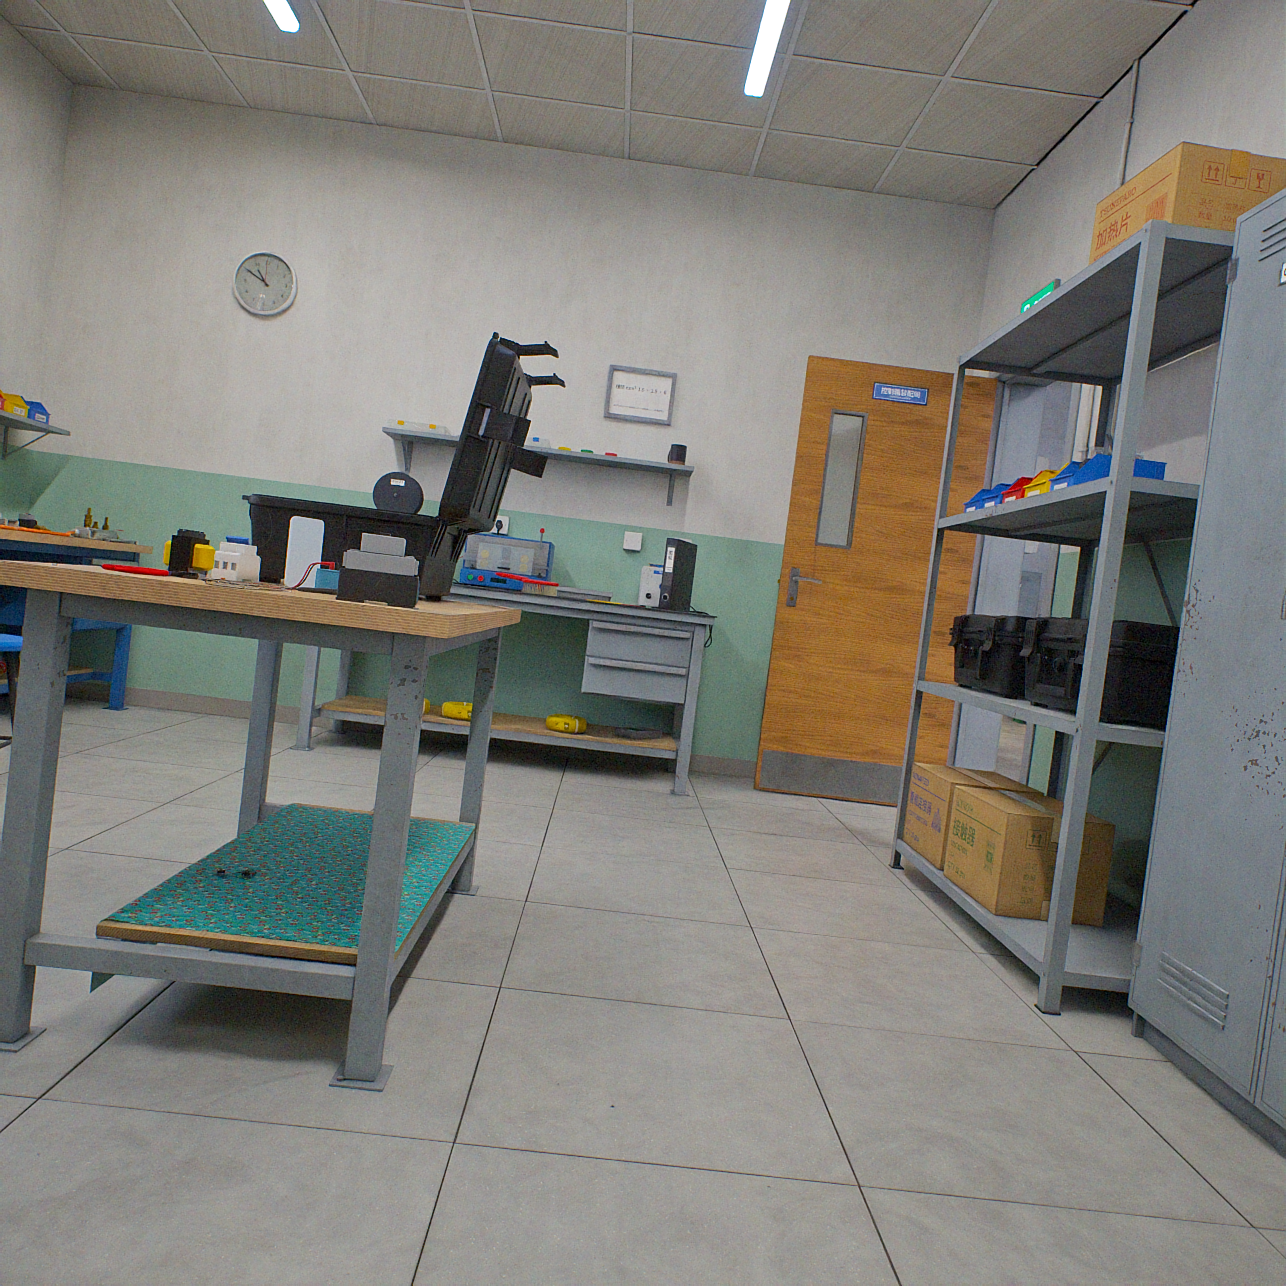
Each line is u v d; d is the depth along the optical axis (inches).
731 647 204.45
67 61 188.24
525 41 162.04
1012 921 106.54
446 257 200.25
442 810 143.04
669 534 203.33
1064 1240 56.52
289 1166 54.53
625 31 157.84
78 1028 66.90
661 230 201.17
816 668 190.66
